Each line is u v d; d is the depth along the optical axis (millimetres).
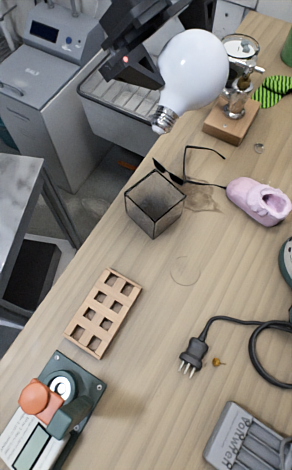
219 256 547
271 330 491
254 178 617
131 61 287
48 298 521
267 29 826
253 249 552
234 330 492
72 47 1146
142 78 304
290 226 570
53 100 1118
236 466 403
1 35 1599
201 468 416
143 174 626
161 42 1121
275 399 449
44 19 1162
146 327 497
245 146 653
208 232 568
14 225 725
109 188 1647
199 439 430
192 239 562
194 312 506
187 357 456
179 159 641
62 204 1013
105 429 437
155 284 527
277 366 468
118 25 277
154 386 460
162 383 461
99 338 471
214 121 646
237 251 550
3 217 735
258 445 412
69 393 433
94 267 543
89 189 1647
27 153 1491
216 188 609
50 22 1155
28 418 419
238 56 655
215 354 477
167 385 460
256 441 414
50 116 1146
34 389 333
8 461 396
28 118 1181
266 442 414
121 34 293
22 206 747
